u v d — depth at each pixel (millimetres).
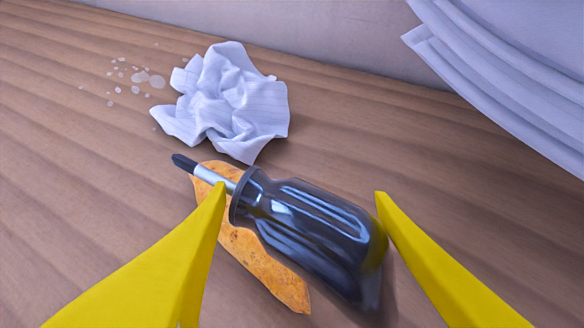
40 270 285
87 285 269
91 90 474
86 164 372
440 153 316
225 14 523
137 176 349
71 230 311
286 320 237
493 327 98
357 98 383
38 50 584
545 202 292
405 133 335
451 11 281
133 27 595
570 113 251
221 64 420
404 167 308
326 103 386
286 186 147
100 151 384
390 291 123
